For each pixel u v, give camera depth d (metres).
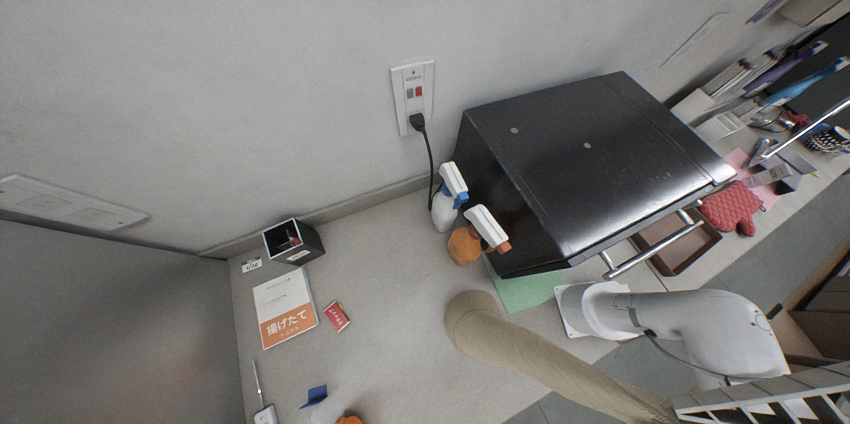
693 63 0.562
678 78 0.615
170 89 0.182
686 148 0.326
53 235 0.223
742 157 0.692
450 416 0.383
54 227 0.239
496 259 0.440
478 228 0.296
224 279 0.440
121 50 0.147
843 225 1.570
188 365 0.313
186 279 0.362
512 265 0.380
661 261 0.496
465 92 0.339
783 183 0.652
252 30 0.173
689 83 0.687
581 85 0.373
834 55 0.675
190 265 0.379
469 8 0.228
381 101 0.292
